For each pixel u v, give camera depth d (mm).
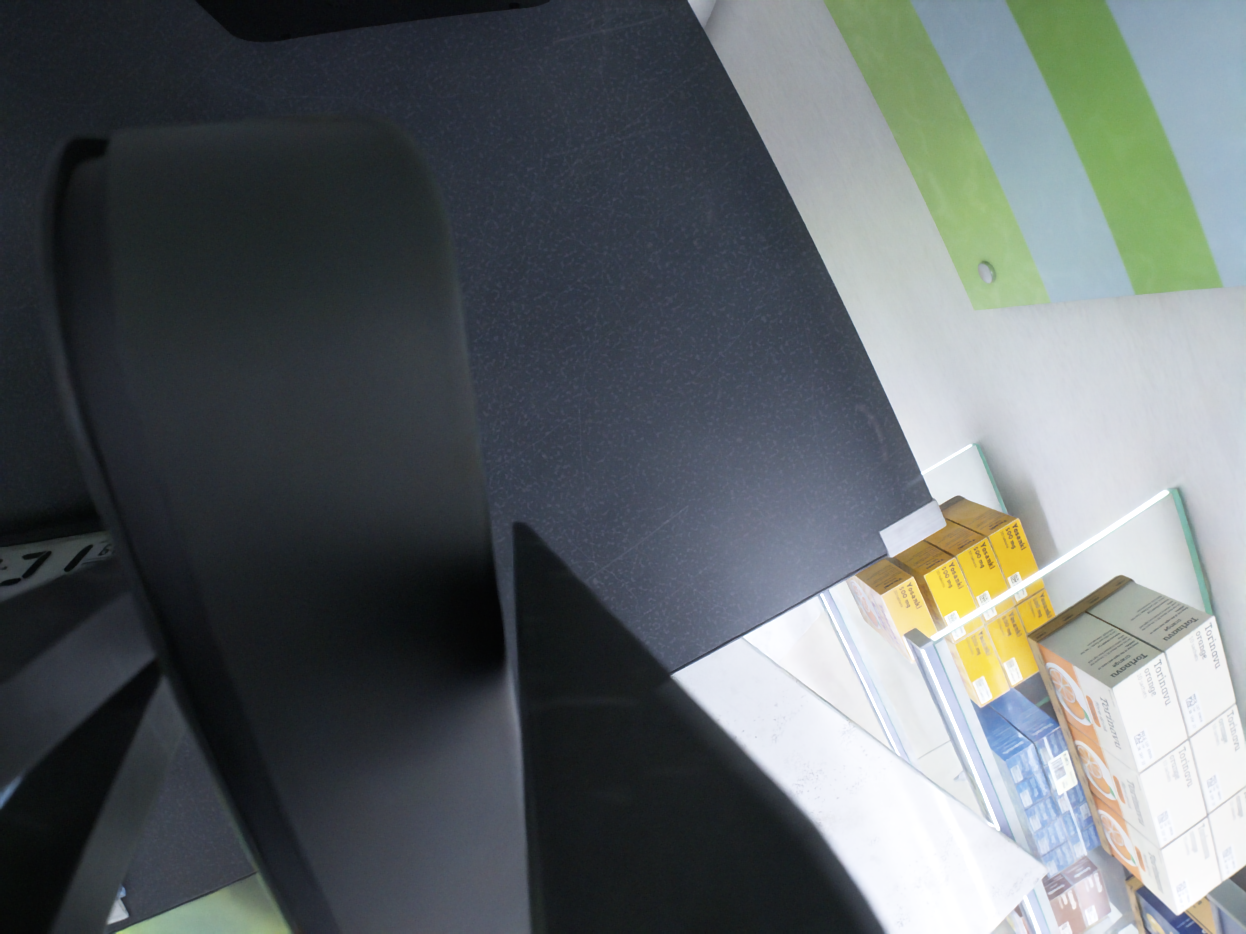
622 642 66
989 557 699
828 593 825
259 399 53
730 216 286
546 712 56
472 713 84
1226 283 364
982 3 433
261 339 52
